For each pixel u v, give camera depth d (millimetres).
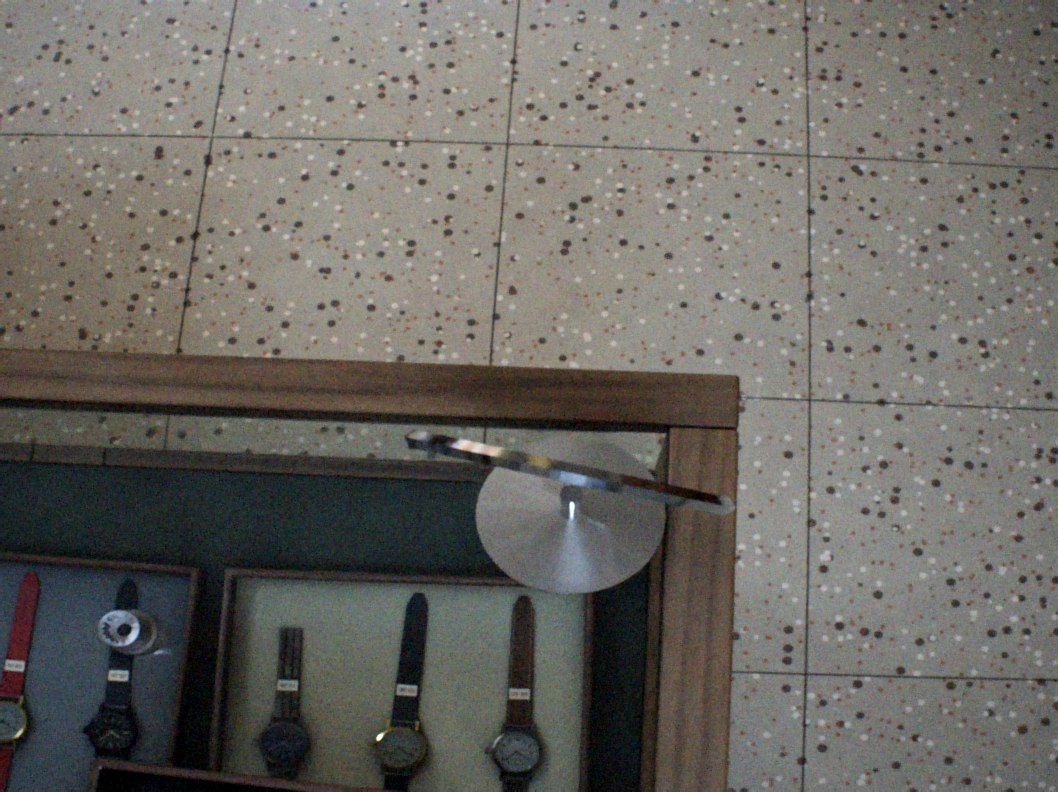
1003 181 1925
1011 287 1877
